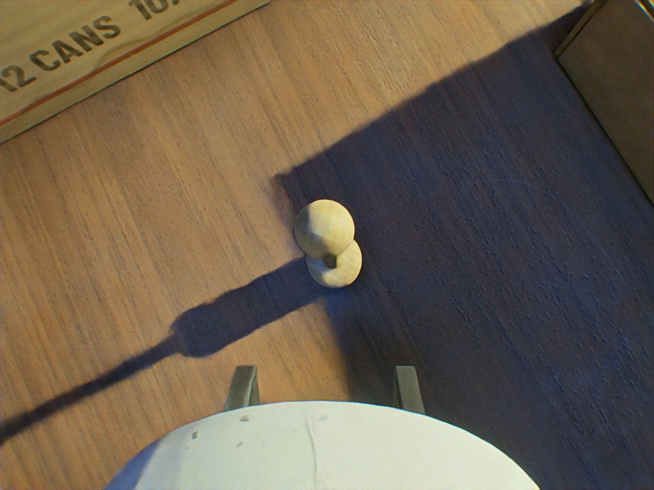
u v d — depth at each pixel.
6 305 0.211
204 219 0.210
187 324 0.205
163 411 0.202
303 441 0.063
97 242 0.212
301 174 0.209
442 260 0.201
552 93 0.206
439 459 0.063
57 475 0.202
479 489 0.060
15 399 0.207
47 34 0.173
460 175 0.204
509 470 0.068
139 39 0.199
